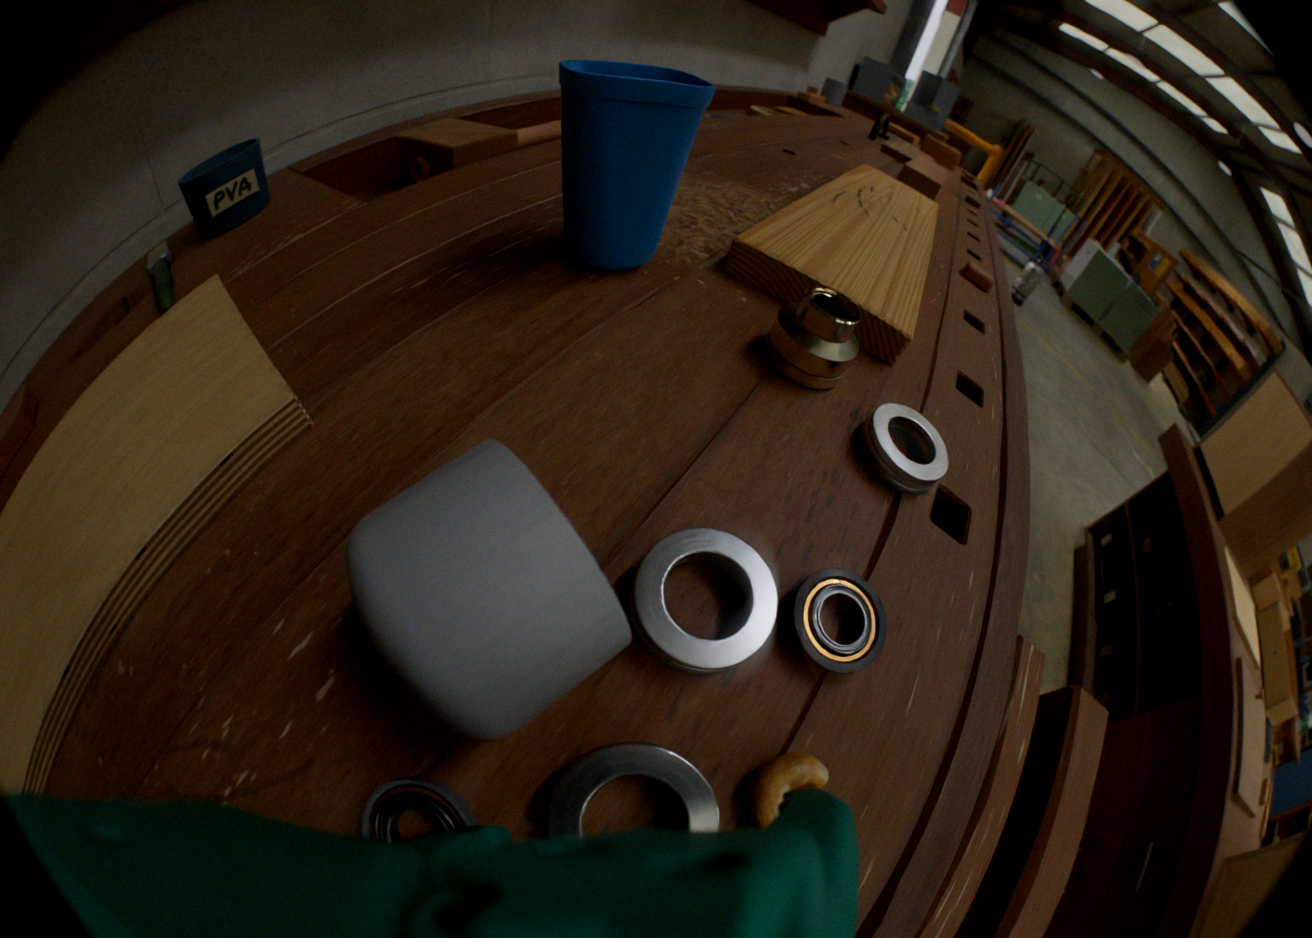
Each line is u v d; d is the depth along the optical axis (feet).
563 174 0.559
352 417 0.451
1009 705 0.400
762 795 0.299
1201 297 11.402
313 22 0.580
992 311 1.010
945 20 7.766
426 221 0.714
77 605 0.168
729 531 0.465
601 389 0.540
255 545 0.342
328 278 0.583
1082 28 6.414
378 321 0.543
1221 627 1.442
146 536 0.250
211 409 0.348
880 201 1.096
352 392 0.470
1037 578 4.159
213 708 0.241
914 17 4.272
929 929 0.241
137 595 0.244
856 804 0.324
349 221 0.694
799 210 0.854
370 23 0.752
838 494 0.521
